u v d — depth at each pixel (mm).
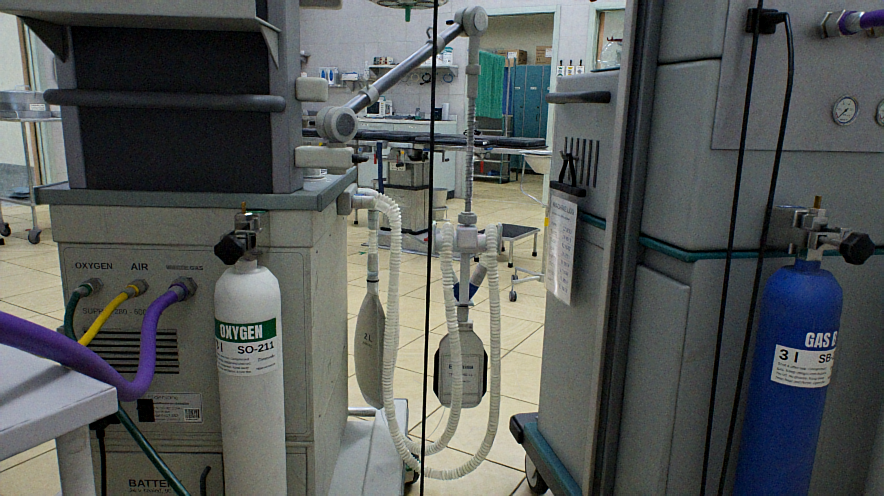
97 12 806
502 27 10724
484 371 1450
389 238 4577
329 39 7838
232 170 1002
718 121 869
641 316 1039
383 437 1543
